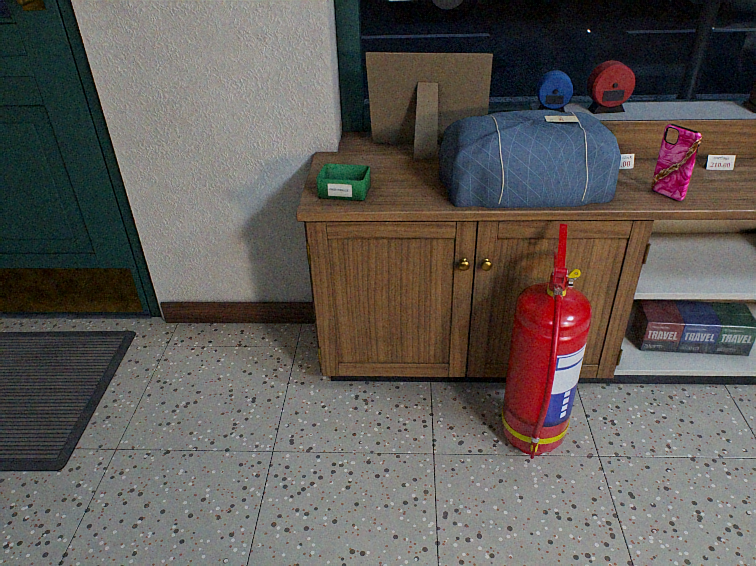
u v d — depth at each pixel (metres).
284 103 1.561
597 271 1.427
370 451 1.530
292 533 1.350
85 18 1.463
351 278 1.467
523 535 1.331
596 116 1.506
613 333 1.523
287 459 1.517
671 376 1.675
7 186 1.758
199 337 1.915
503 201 1.334
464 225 1.367
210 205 1.737
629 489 1.419
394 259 1.431
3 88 1.591
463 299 1.483
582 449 1.517
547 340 1.283
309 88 1.536
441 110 1.560
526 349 1.327
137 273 1.910
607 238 1.377
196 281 1.891
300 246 1.803
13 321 2.009
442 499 1.411
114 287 1.942
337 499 1.418
